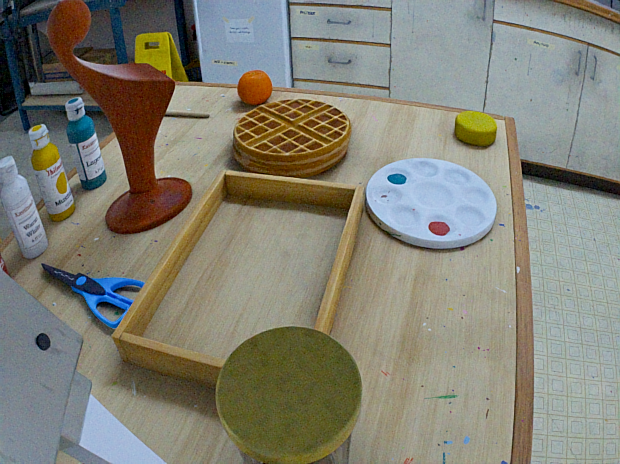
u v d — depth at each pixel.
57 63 2.819
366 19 1.977
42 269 0.532
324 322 0.415
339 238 0.544
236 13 2.089
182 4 2.773
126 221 0.581
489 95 1.987
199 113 0.809
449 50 1.936
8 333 0.140
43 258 0.548
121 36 2.285
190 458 0.355
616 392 1.263
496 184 0.625
